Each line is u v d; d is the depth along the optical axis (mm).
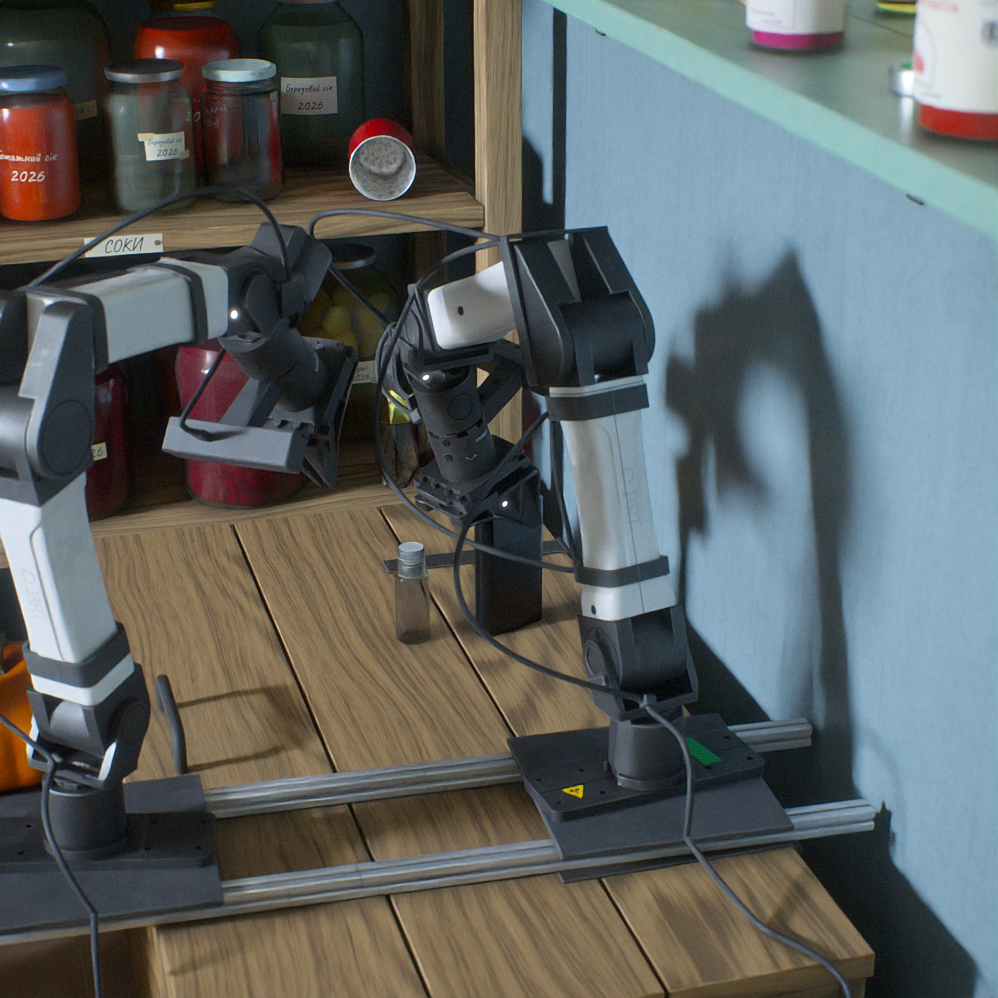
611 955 1562
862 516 1714
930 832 1655
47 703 1603
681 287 2070
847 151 1036
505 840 1713
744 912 1597
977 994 1606
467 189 2546
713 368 2009
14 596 2849
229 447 1706
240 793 1744
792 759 1923
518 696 1946
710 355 2013
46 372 1444
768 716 1970
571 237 1719
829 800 1849
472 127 2780
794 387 1822
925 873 1673
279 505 2482
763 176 1836
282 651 2035
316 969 1548
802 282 1779
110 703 1589
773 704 1954
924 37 975
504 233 2390
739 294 1922
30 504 1473
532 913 1614
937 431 1566
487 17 2289
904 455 1625
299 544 2276
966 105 965
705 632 2114
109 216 2338
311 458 1810
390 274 2826
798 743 1848
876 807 1751
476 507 1666
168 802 1719
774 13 1182
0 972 2451
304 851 1699
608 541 1680
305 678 1982
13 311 1482
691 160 2004
